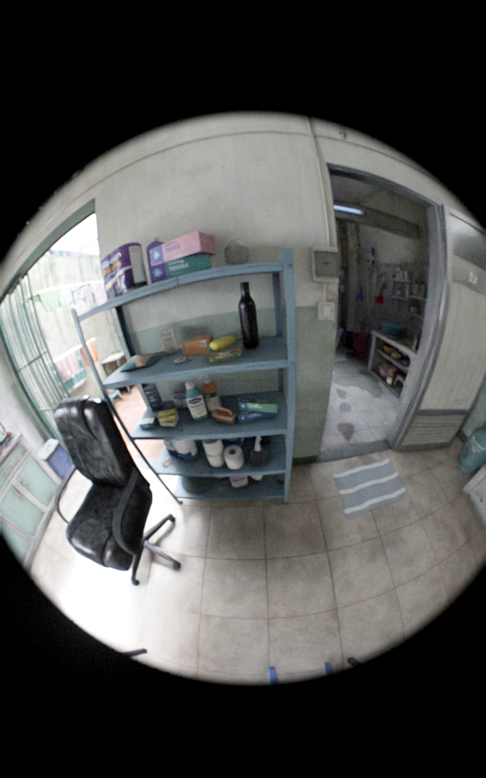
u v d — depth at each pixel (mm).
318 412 1179
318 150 318
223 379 1039
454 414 1033
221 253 672
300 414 1186
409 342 1891
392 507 994
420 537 722
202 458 1089
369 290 2807
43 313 1282
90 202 380
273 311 833
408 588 473
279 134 270
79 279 1801
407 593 448
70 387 1829
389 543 785
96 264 2086
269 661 306
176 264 495
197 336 809
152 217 529
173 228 581
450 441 1189
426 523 783
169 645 351
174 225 572
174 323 851
